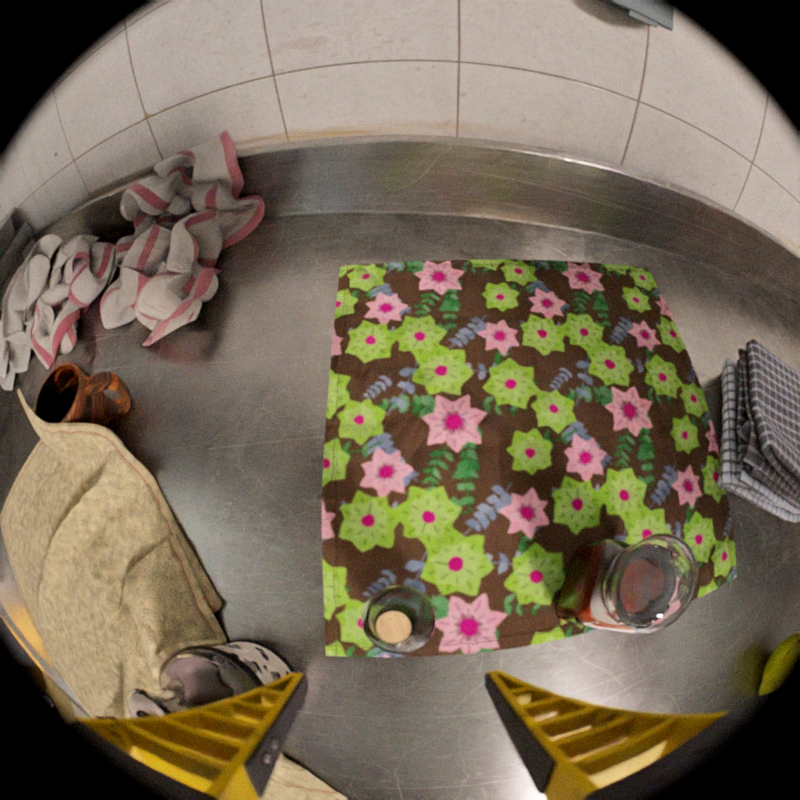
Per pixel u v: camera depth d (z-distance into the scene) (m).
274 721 0.063
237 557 0.260
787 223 0.284
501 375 0.323
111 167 0.368
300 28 0.235
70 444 0.253
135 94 0.261
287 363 0.337
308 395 0.321
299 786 0.155
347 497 0.280
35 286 0.317
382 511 0.275
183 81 0.271
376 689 0.214
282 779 0.157
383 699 0.210
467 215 0.422
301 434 0.305
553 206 0.389
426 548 0.261
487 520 0.269
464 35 0.242
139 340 0.362
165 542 0.250
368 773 0.175
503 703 0.077
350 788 0.165
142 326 0.372
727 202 0.325
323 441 0.302
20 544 0.237
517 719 0.065
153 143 0.350
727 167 0.276
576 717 0.059
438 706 0.206
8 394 0.346
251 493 0.283
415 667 0.221
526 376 0.321
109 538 0.257
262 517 0.275
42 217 0.410
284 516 0.275
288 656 0.225
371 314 0.357
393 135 0.349
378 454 0.295
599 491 0.273
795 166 0.180
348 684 0.215
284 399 0.320
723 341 0.336
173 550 0.246
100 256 0.388
